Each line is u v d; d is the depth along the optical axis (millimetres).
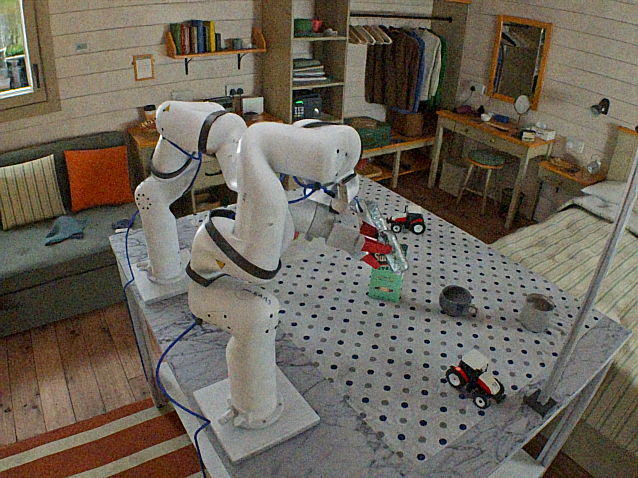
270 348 822
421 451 869
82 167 2670
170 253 1280
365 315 1246
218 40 3026
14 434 1752
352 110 4143
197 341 1129
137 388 2083
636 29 2622
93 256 2350
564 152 3412
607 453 1574
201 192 3630
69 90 2728
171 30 2898
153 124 2998
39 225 2537
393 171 4208
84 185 2676
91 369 2159
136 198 1180
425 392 1009
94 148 2786
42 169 2550
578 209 2745
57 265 2257
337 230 935
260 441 864
